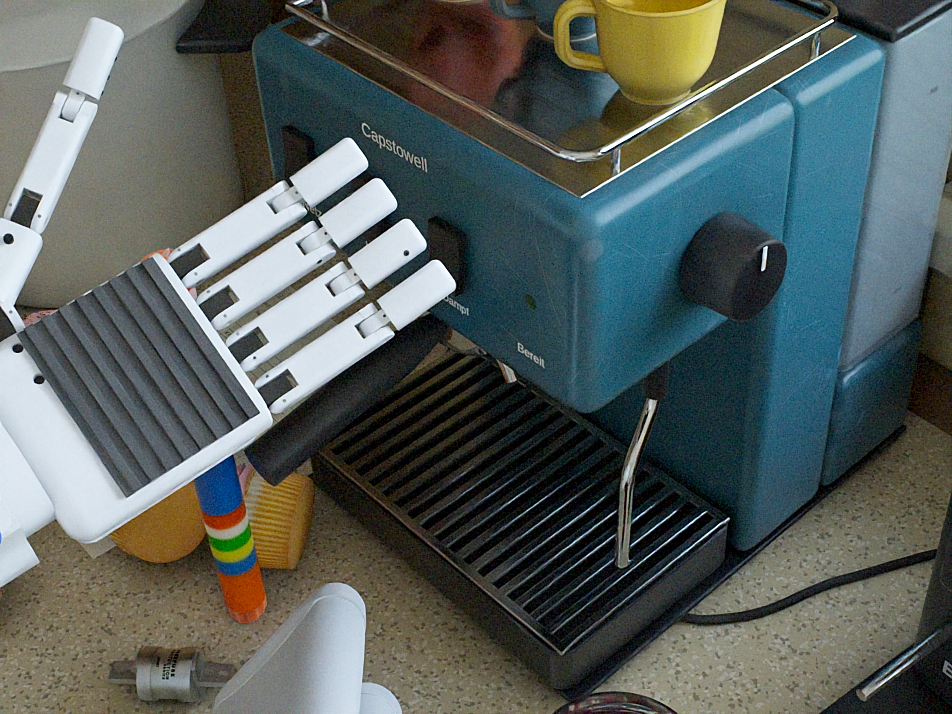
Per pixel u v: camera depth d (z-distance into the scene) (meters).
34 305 1.026
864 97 0.646
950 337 0.879
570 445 0.872
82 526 0.499
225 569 0.770
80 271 1.005
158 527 0.809
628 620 0.748
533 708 0.750
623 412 0.822
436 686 0.764
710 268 0.593
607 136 0.590
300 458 0.681
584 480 0.853
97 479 0.502
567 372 0.603
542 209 0.562
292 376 0.545
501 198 0.578
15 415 0.502
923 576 0.805
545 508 0.837
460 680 0.766
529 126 0.599
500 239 0.592
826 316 0.726
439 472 0.820
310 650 0.642
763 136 0.603
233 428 0.515
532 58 0.643
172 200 1.009
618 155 0.567
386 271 0.546
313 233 0.548
